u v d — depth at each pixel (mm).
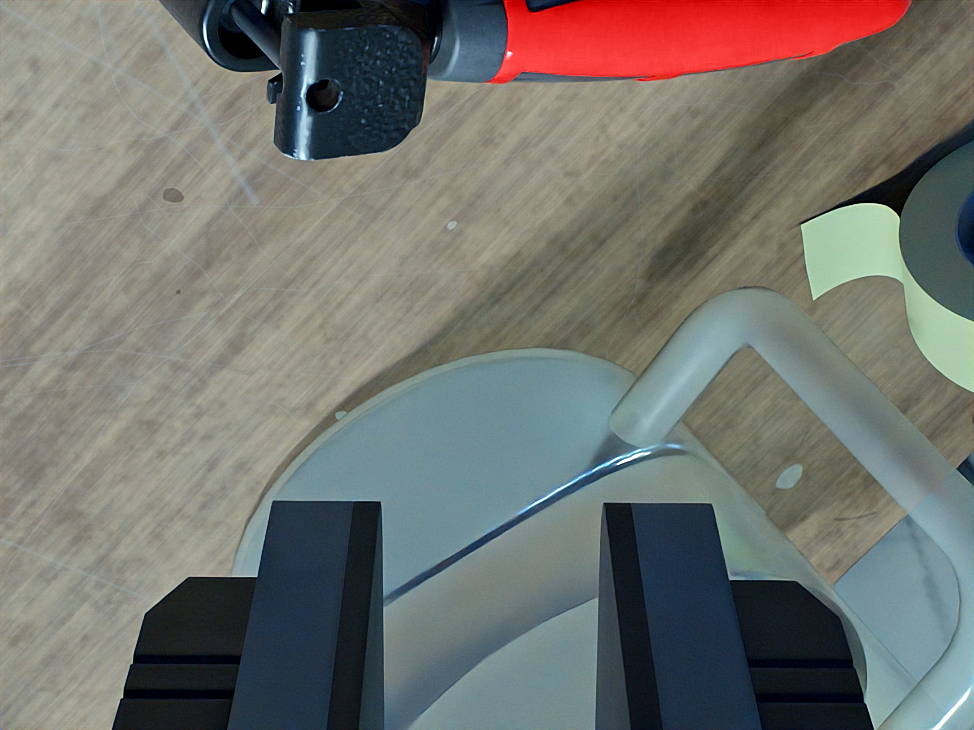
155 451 414
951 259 430
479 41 318
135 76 365
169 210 383
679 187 426
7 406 395
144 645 140
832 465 493
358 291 410
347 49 298
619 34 325
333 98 302
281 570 140
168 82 368
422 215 406
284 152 304
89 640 436
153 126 372
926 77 435
